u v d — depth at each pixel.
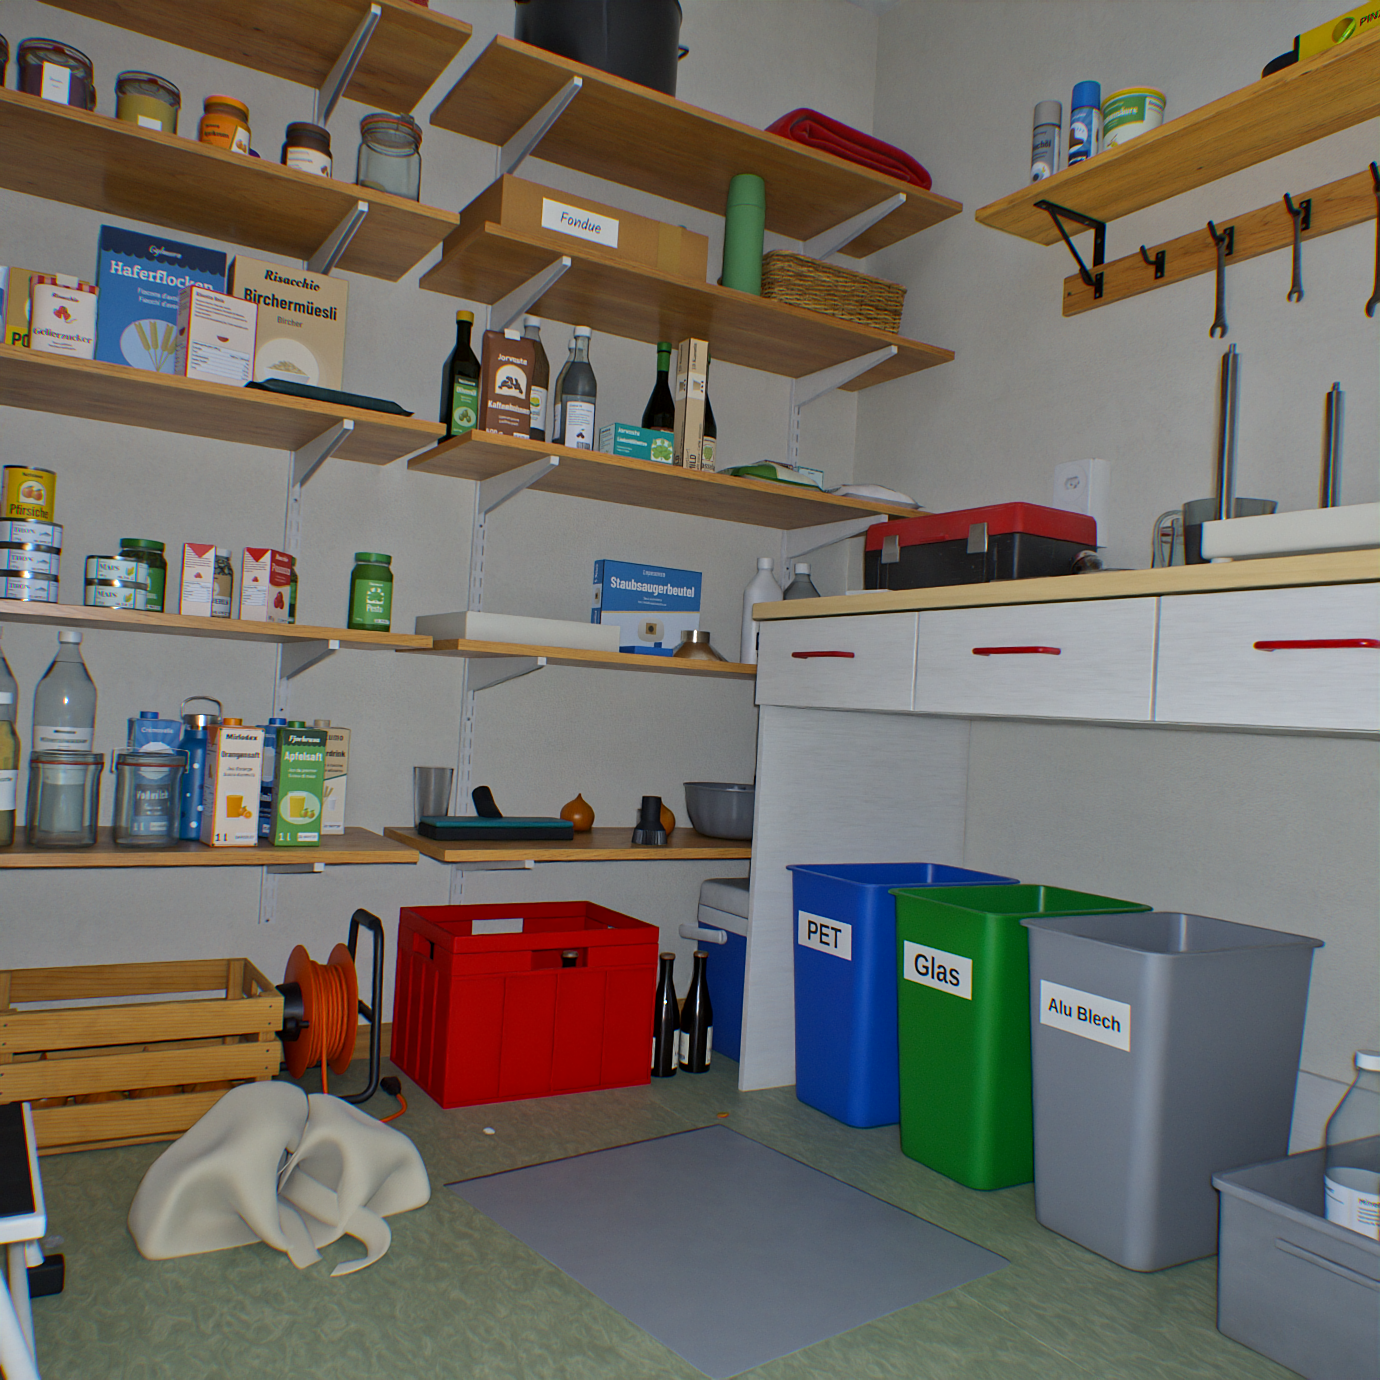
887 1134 2.020
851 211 2.599
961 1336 1.361
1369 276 1.825
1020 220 2.272
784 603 2.138
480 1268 1.456
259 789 1.890
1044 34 2.433
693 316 2.380
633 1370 1.251
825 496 2.385
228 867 2.156
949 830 2.459
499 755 2.420
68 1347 1.231
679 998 2.643
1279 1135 1.671
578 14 2.148
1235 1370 1.323
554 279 2.159
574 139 2.345
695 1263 1.502
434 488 2.345
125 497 2.063
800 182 2.473
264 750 2.016
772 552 2.759
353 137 2.257
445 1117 1.976
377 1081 2.032
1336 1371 1.283
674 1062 2.267
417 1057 2.140
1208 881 1.995
